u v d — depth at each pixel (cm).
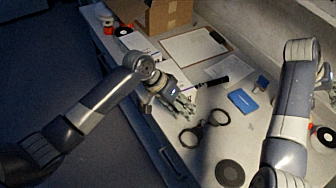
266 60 106.9
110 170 166.2
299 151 39.6
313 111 95.7
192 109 72.3
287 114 43.3
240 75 106.9
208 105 94.7
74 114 50.8
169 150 93.6
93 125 53.2
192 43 119.2
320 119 93.8
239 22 116.2
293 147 39.8
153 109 91.6
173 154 91.0
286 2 90.9
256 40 111.3
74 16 282.9
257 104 94.3
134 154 175.0
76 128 50.9
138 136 166.3
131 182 161.9
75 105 52.3
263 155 42.0
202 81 103.1
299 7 87.0
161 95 63.0
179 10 120.4
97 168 166.5
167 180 147.3
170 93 63.8
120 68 56.5
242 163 79.7
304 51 48.1
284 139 41.7
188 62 109.9
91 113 51.8
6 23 268.4
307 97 44.3
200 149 82.0
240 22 115.6
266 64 107.8
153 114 90.1
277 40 101.4
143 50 101.6
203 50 116.2
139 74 56.4
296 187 35.6
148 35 120.4
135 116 176.2
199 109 93.1
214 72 106.9
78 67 228.8
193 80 103.1
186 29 127.2
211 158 80.1
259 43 110.5
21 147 43.3
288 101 44.4
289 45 50.5
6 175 31.9
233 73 107.5
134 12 109.3
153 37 120.9
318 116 94.4
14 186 35.0
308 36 88.5
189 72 106.2
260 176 39.2
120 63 107.0
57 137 48.6
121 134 184.9
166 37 121.6
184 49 115.8
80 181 159.9
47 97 203.3
